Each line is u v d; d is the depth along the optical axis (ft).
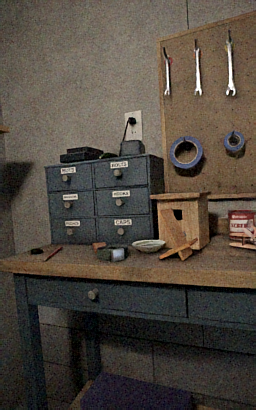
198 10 3.027
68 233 3.032
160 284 2.063
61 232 3.163
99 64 3.529
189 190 3.175
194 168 3.131
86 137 3.698
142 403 2.850
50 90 3.842
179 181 3.209
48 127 3.911
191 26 3.070
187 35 3.022
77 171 3.008
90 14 3.511
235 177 2.977
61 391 4.265
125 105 3.450
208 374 3.354
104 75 3.517
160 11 3.181
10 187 4.281
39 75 3.888
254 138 2.871
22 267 2.441
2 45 4.086
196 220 2.429
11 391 4.161
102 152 3.400
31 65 3.923
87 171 2.961
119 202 2.766
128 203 2.818
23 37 3.931
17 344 4.318
